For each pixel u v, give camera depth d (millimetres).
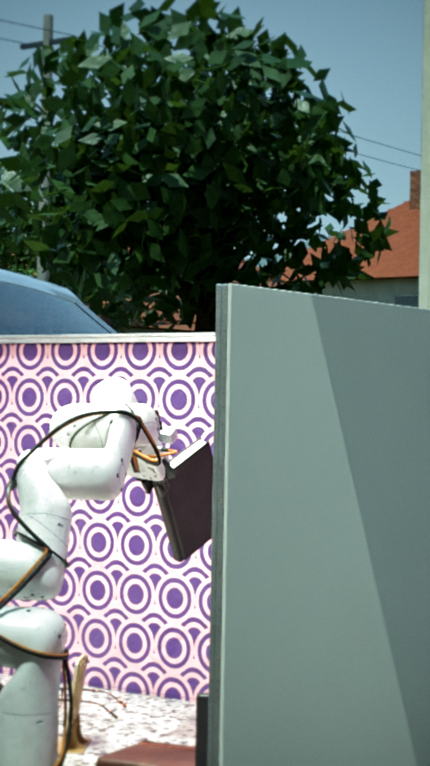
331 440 2458
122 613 3866
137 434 2798
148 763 2885
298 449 2381
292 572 2371
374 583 2570
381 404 2584
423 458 2702
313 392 2414
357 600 2527
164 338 3788
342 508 2487
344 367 2488
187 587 3758
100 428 2741
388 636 2609
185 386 3774
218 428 2245
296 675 2382
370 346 2553
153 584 3815
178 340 3764
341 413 2482
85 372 3948
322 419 2436
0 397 4106
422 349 2696
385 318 2592
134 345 3863
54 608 3989
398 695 2638
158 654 3802
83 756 3138
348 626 2505
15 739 2501
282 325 2343
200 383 3749
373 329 2561
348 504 2502
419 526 2693
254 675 2291
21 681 2500
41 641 2498
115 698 3647
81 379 3954
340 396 2479
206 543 3730
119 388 3068
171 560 3786
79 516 3949
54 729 2527
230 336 2235
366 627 2551
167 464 3208
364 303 2537
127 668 3854
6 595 2520
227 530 2233
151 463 2881
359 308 2524
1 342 4081
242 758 2268
